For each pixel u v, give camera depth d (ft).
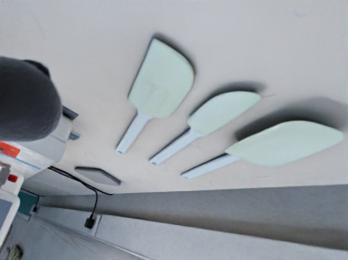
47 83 0.260
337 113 0.730
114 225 2.755
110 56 0.775
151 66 0.718
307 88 0.676
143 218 2.555
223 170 1.287
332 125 0.777
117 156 1.607
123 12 0.629
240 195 1.677
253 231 1.512
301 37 0.564
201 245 1.614
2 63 0.241
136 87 0.834
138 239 2.247
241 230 1.577
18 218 11.073
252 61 0.642
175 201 2.216
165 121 1.010
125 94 0.927
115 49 0.742
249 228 1.539
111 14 0.645
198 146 1.122
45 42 0.825
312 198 1.334
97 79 0.901
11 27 0.824
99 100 1.028
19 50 0.916
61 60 0.877
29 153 1.231
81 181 2.773
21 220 10.075
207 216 1.841
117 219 2.747
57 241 4.855
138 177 1.916
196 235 1.680
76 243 3.940
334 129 0.713
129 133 1.160
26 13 0.747
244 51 0.623
